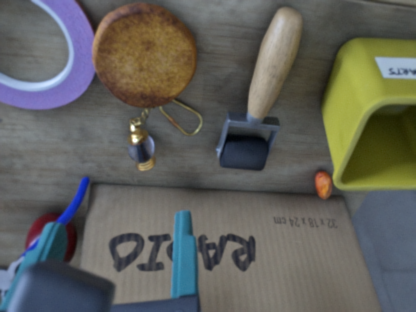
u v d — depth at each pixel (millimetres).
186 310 182
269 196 472
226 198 458
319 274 419
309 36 336
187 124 391
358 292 416
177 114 381
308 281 411
